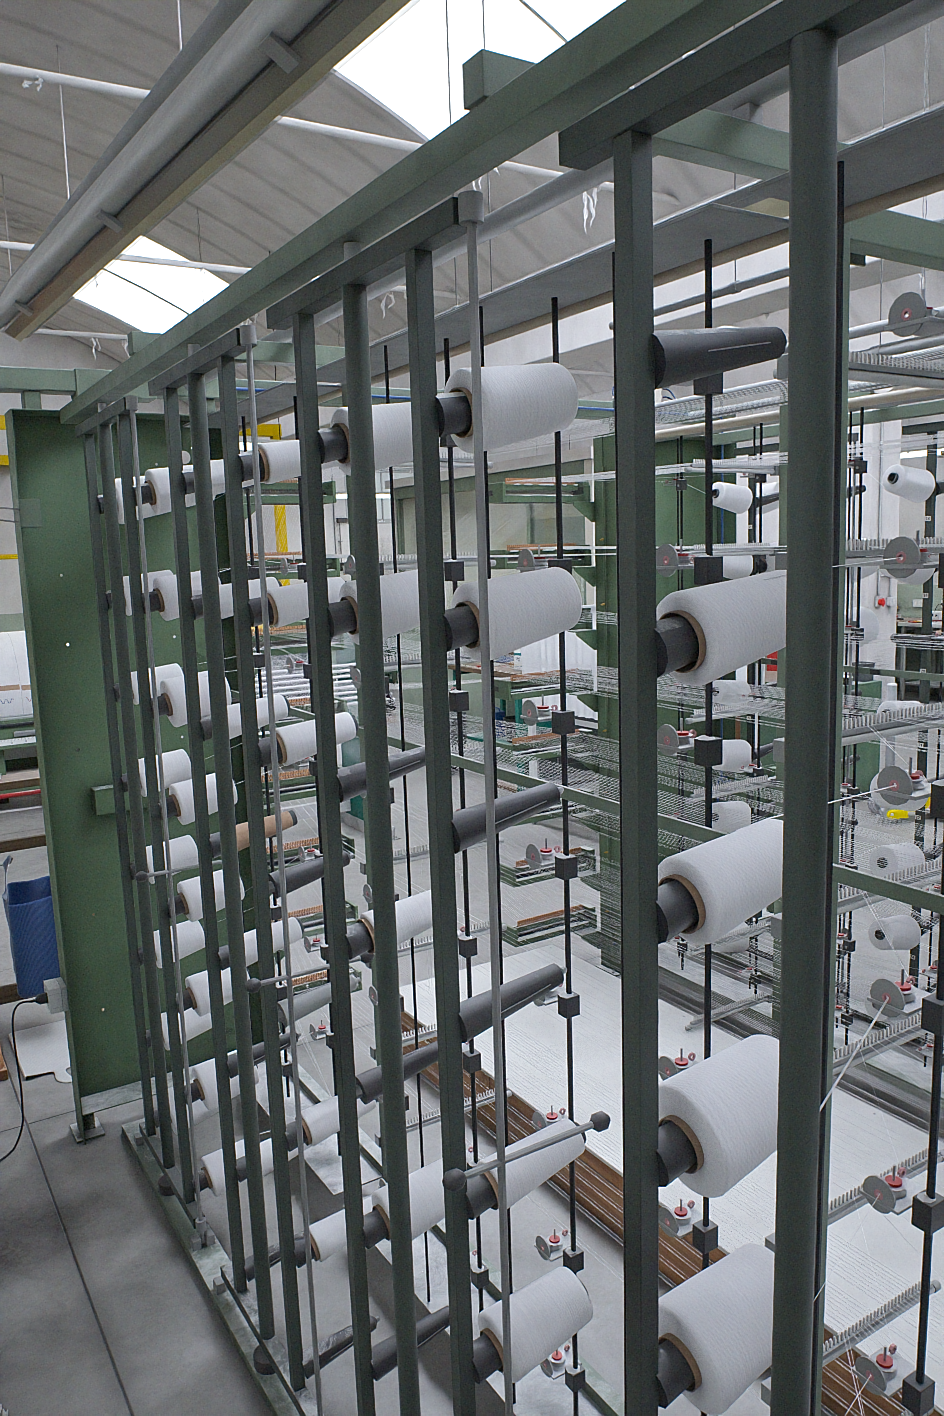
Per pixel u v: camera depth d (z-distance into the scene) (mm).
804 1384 881
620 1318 2455
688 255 1477
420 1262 2517
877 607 9773
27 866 6366
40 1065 3791
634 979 1006
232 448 1839
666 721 4562
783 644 1029
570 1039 1903
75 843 3266
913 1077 3302
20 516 2919
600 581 4271
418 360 1229
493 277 7341
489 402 1241
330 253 1411
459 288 7686
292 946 4918
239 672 1906
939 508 11783
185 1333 2448
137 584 2531
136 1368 2341
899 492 3396
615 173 902
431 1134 3279
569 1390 2109
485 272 7330
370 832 1482
